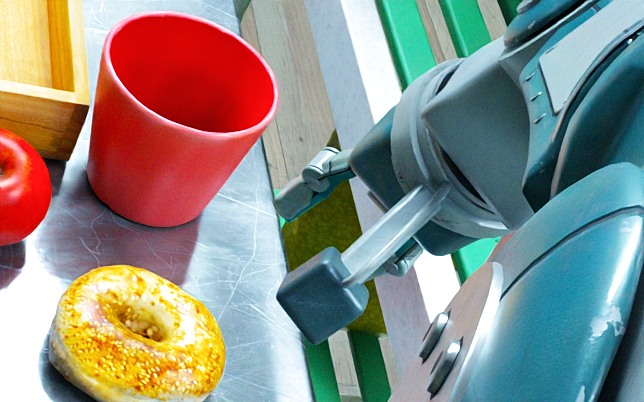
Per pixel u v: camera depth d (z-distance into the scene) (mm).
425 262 854
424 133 563
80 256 898
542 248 160
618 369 143
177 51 948
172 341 839
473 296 172
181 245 935
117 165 902
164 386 819
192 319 850
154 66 950
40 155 937
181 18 935
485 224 570
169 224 937
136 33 924
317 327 537
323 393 1310
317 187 648
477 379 149
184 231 945
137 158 888
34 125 918
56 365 821
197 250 937
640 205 153
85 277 844
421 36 1011
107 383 815
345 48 988
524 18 501
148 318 852
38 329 847
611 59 281
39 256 885
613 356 137
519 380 141
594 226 154
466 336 160
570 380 136
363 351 1364
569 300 144
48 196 860
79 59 940
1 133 850
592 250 149
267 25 2639
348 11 1001
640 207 153
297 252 1314
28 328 845
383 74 966
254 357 893
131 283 849
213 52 947
